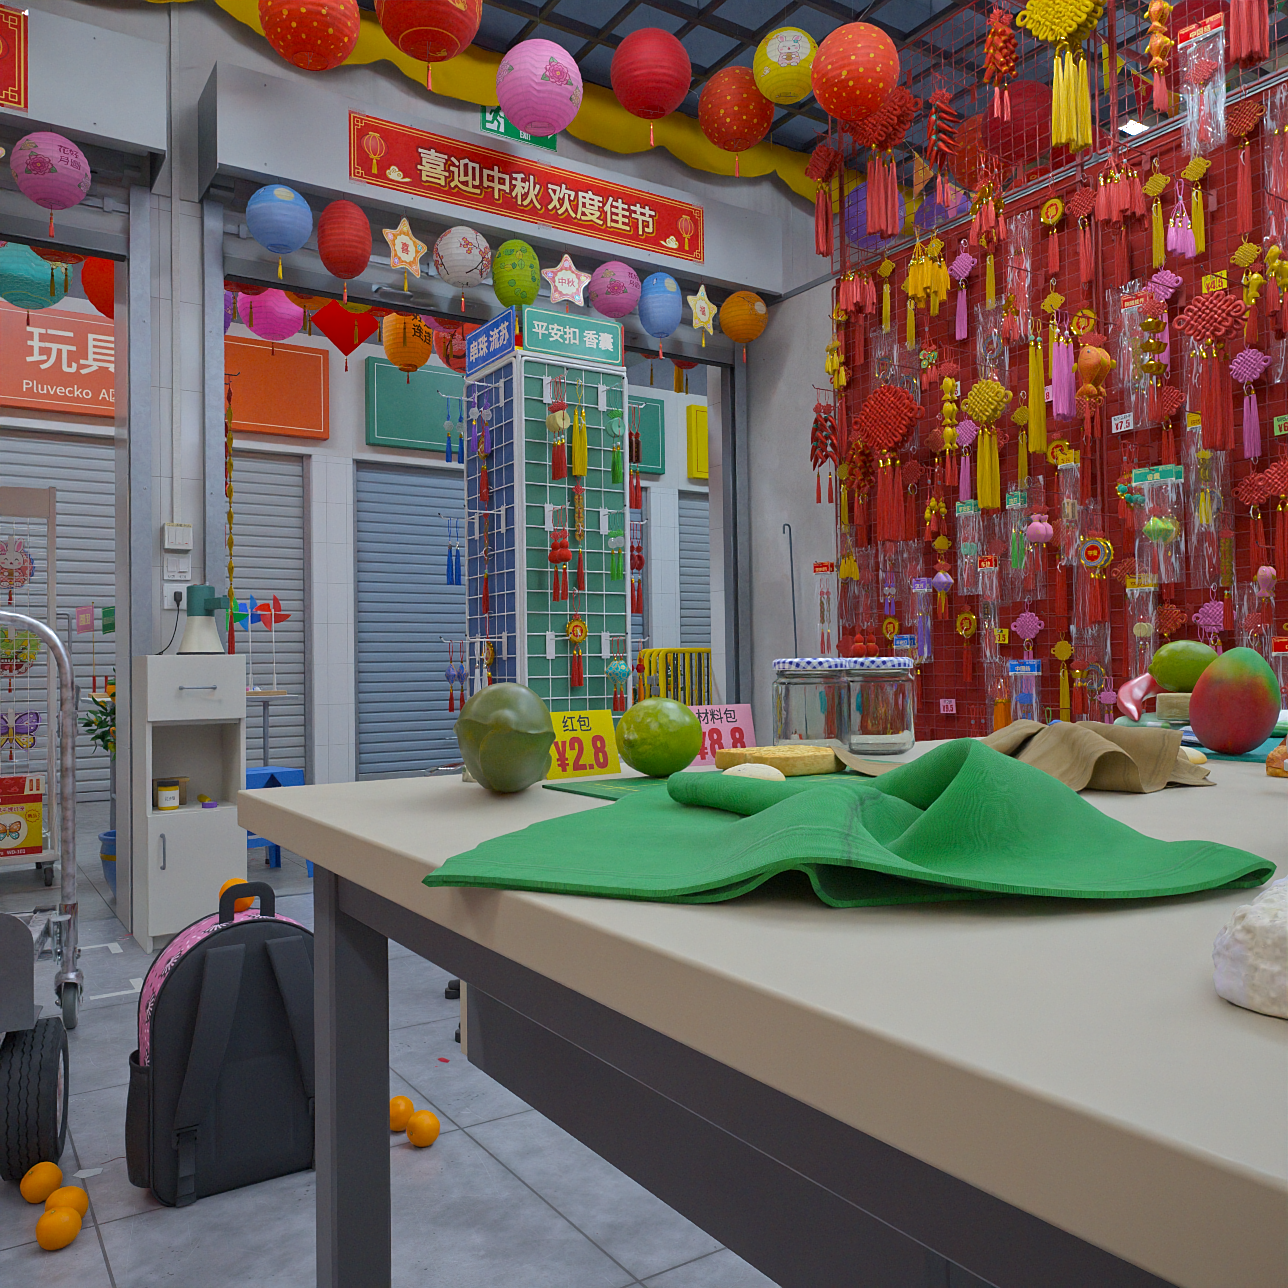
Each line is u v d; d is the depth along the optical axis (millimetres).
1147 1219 186
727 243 4569
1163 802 613
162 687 3277
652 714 751
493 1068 752
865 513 4129
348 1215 704
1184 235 3022
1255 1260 170
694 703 5448
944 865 398
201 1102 1698
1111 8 3415
